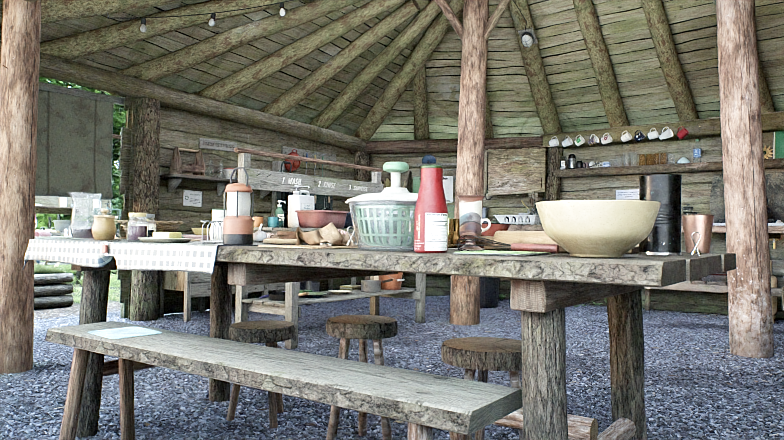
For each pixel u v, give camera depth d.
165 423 2.589
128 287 5.588
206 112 6.032
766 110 6.139
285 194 6.911
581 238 1.289
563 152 7.444
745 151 4.228
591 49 6.087
